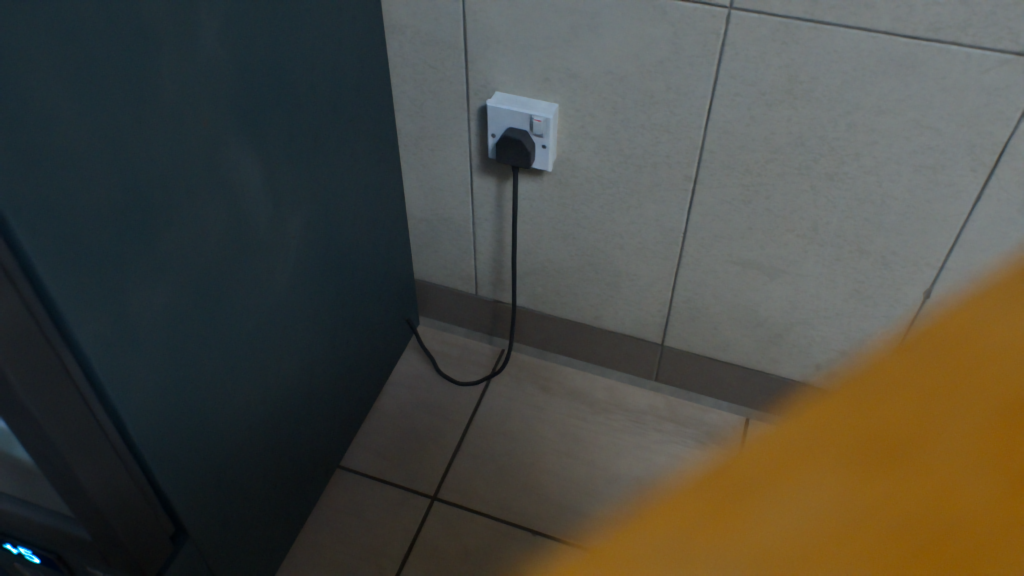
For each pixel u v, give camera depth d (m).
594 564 0.112
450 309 1.394
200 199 0.736
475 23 0.999
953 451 0.124
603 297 1.246
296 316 0.957
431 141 1.152
